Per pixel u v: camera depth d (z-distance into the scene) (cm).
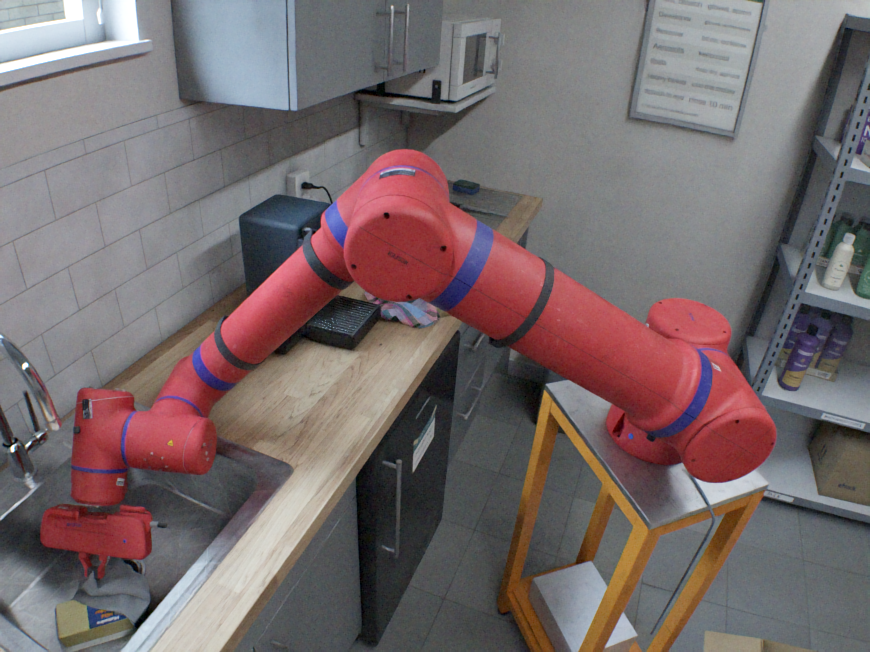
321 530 114.0
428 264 71.6
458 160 246.2
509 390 279.1
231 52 114.4
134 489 121.6
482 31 193.0
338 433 117.7
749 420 85.0
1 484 97.3
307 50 113.1
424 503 174.7
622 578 110.6
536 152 232.4
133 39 109.5
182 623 80.3
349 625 147.1
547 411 133.7
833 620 177.2
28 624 91.4
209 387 103.5
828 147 173.0
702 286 233.2
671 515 102.0
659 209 225.0
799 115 188.8
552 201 240.0
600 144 221.4
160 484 123.4
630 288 245.6
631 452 114.4
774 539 208.4
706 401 85.5
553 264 253.6
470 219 76.4
